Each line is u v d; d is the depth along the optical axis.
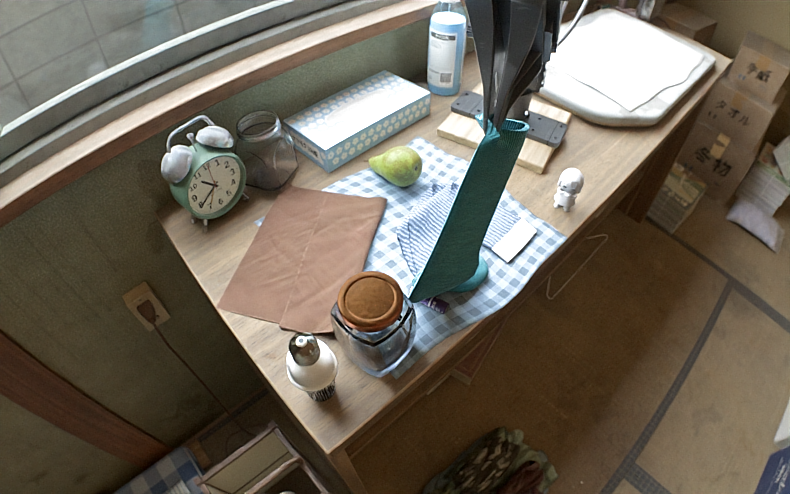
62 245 0.544
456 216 0.390
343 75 0.749
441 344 0.482
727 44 1.636
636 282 1.416
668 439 1.066
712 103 1.483
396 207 0.614
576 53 0.875
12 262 0.492
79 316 0.630
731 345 1.241
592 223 1.296
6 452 0.630
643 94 0.774
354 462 1.067
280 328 0.494
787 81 1.490
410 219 0.570
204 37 0.547
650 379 1.188
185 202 0.525
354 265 0.538
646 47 0.928
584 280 1.426
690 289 1.391
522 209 0.608
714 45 1.691
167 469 0.946
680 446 1.049
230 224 0.598
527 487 0.904
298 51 0.598
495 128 0.340
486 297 0.519
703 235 1.554
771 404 1.094
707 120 1.538
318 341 0.392
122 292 0.674
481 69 0.317
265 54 0.594
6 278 0.495
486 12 0.278
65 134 0.461
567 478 1.023
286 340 0.485
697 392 1.148
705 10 1.628
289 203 0.619
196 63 0.550
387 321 0.384
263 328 0.494
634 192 1.536
